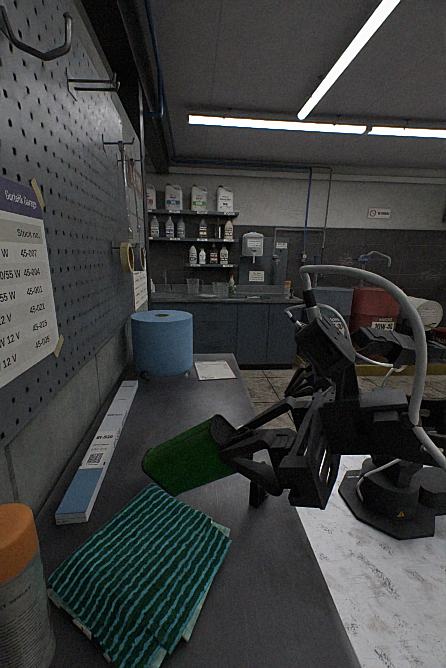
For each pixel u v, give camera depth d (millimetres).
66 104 673
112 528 485
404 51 1688
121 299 1166
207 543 484
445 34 1562
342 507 726
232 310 3423
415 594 546
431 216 3986
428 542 645
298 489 221
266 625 406
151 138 2461
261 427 866
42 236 554
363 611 517
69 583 420
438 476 762
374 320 3579
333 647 386
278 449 250
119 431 810
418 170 3813
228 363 1371
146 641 370
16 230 474
